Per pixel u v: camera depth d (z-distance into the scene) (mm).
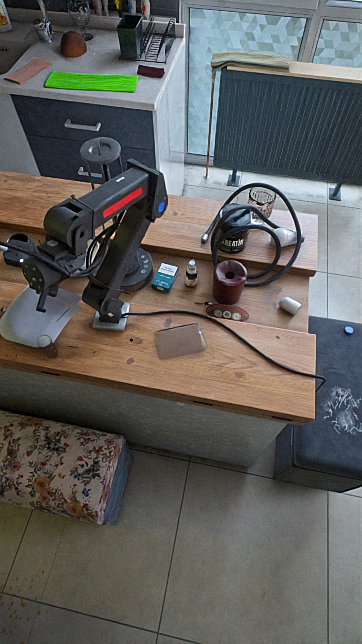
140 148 1681
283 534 1487
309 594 1387
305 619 1348
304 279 1144
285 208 2462
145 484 1580
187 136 2553
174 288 1123
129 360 960
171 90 1711
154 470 1610
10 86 1538
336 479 1324
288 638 1320
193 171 2655
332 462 1211
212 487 1576
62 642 1311
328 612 1360
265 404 901
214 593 1386
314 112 2068
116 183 756
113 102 1504
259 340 992
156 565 1431
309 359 964
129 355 967
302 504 1544
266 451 1654
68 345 981
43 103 1589
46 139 1739
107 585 1397
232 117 2186
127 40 1584
